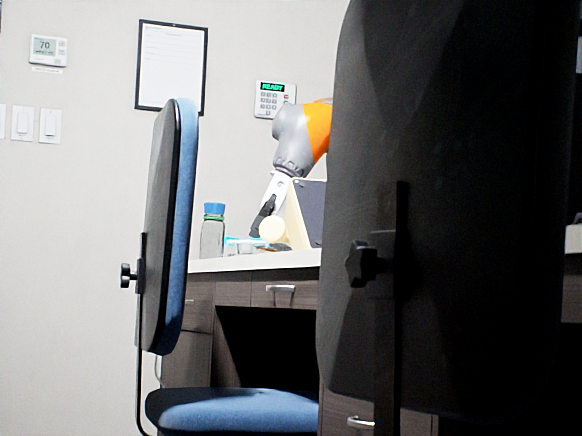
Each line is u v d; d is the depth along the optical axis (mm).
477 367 1080
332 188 1417
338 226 1378
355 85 1368
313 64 4332
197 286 2861
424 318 1162
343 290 1338
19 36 3995
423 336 1162
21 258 3957
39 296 3970
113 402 4031
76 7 4062
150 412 2359
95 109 4064
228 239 2765
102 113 4071
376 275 1239
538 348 1044
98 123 4064
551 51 1066
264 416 2149
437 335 1137
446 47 1177
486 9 1126
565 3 1070
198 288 2851
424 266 1169
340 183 1387
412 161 1210
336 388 1337
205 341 2757
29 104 3993
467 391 1089
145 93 4114
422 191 1187
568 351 1673
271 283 2322
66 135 4027
